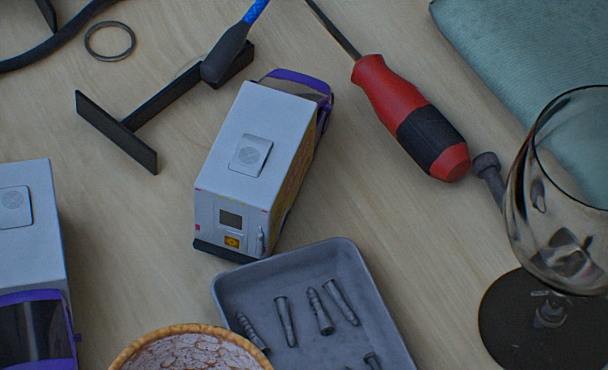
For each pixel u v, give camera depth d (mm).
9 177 860
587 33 997
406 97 944
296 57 998
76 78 981
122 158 948
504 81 970
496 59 976
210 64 952
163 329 768
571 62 980
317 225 926
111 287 896
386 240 922
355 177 947
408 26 1016
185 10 1016
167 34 1004
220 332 768
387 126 956
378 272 909
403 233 925
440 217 932
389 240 922
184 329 769
